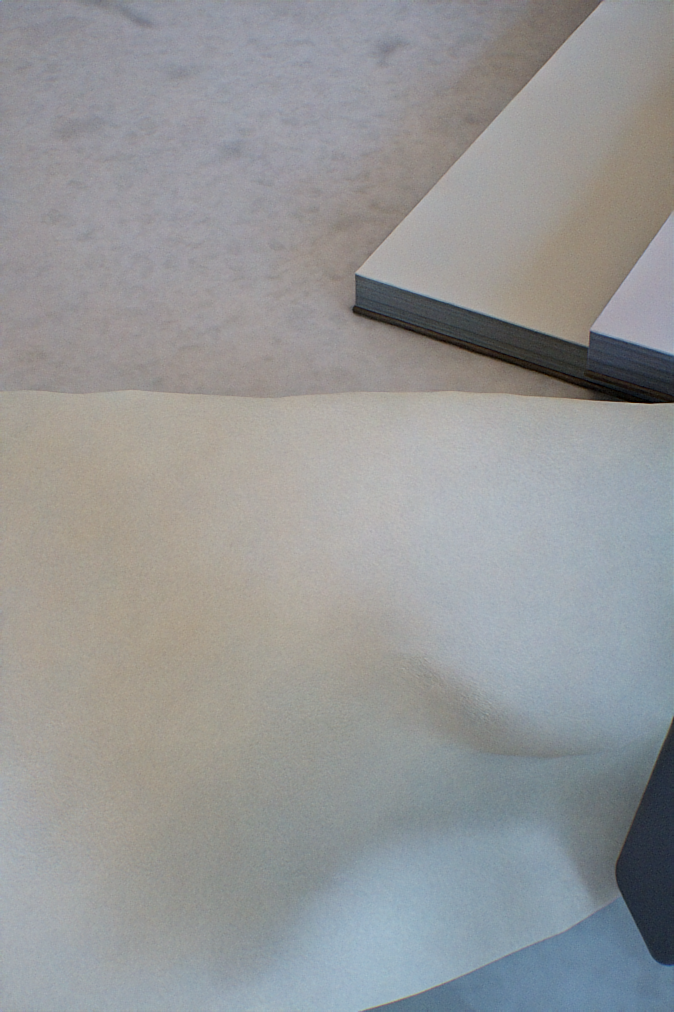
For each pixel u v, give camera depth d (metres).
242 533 0.344
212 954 0.295
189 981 0.295
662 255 0.385
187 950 0.298
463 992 0.302
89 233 0.422
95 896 0.309
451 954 0.280
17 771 0.328
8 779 0.327
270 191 0.430
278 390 0.389
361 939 0.285
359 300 0.401
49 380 0.393
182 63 0.462
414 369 0.392
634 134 0.427
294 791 0.299
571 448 0.350
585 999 0.301
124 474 0.354
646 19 0.455
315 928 0.288
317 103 0.450
